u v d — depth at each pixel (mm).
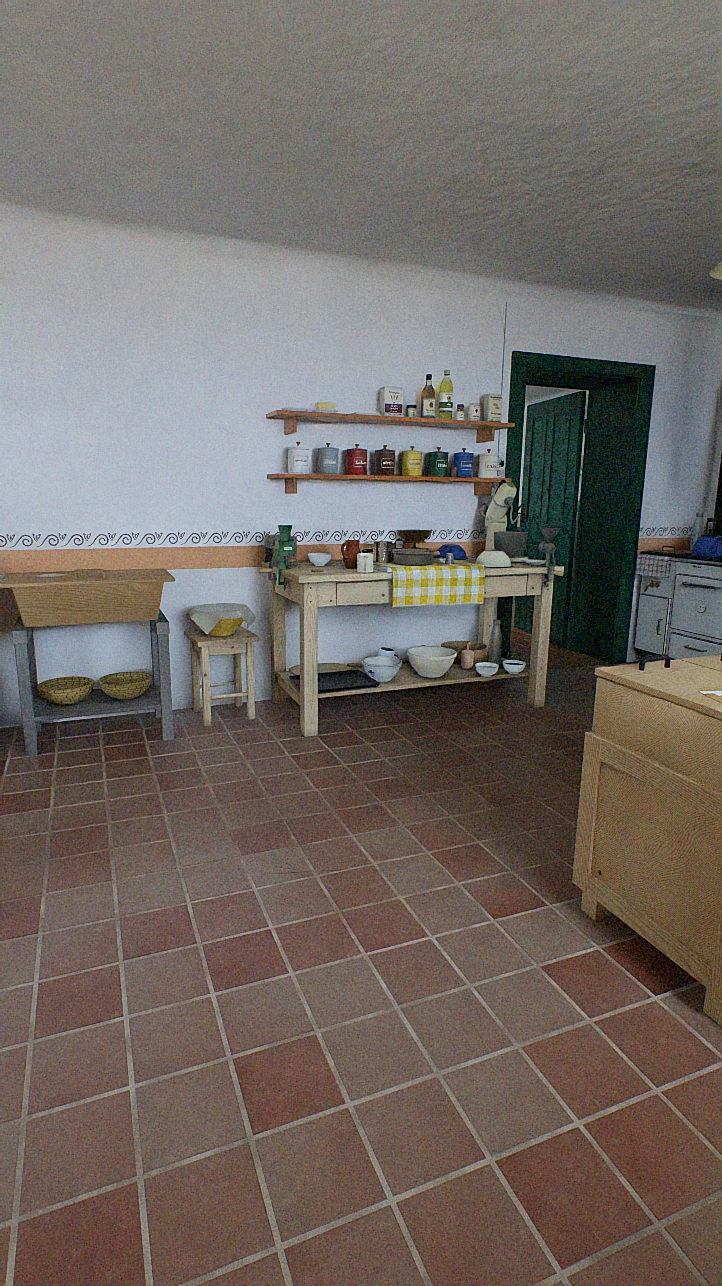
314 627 3195
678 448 4644
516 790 2727
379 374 3744
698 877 1537
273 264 3419
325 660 3975
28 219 2983
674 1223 1108
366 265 3567
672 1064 1418
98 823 2419
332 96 2087
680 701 1552
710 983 1512
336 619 3948
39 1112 1295
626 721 1712
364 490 3850
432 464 3824
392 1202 1137
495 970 1693
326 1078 1375
